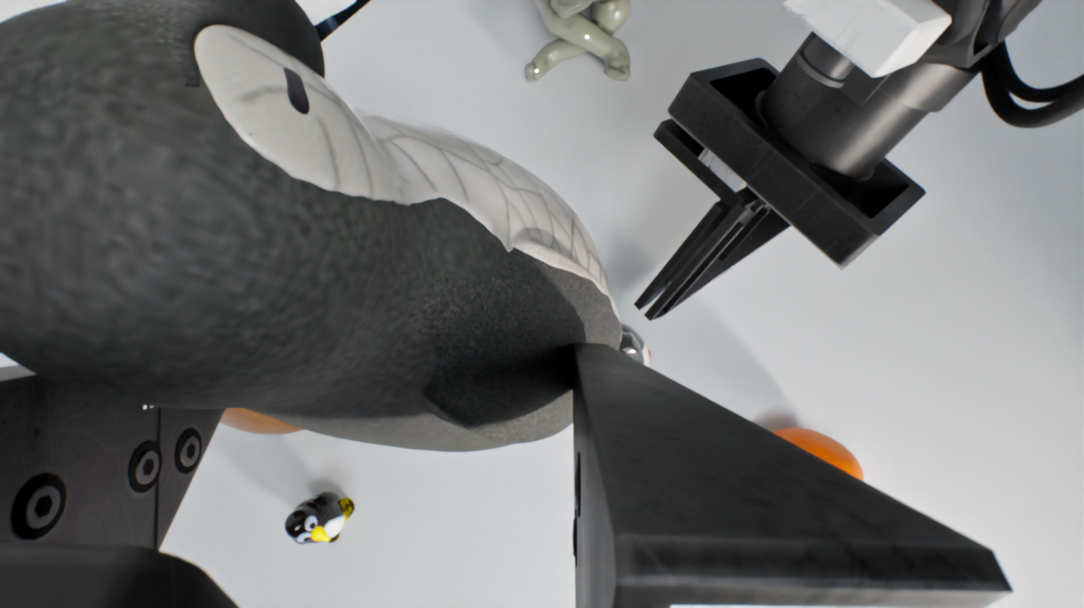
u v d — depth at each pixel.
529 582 0.382
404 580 0.394
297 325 0.069
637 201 0.418
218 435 0.433
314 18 0.481
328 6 0.477
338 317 0.074
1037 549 0.345
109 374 0.063
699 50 0.432
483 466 0.400
